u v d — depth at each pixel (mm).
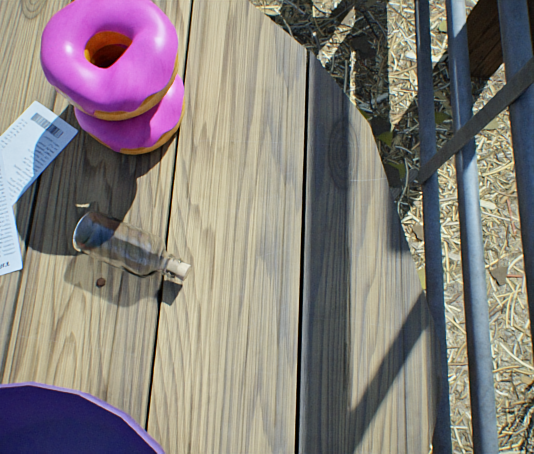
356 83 1136
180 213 398
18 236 390
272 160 413
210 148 415
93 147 413
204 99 427
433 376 368
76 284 381
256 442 353
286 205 402
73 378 362
